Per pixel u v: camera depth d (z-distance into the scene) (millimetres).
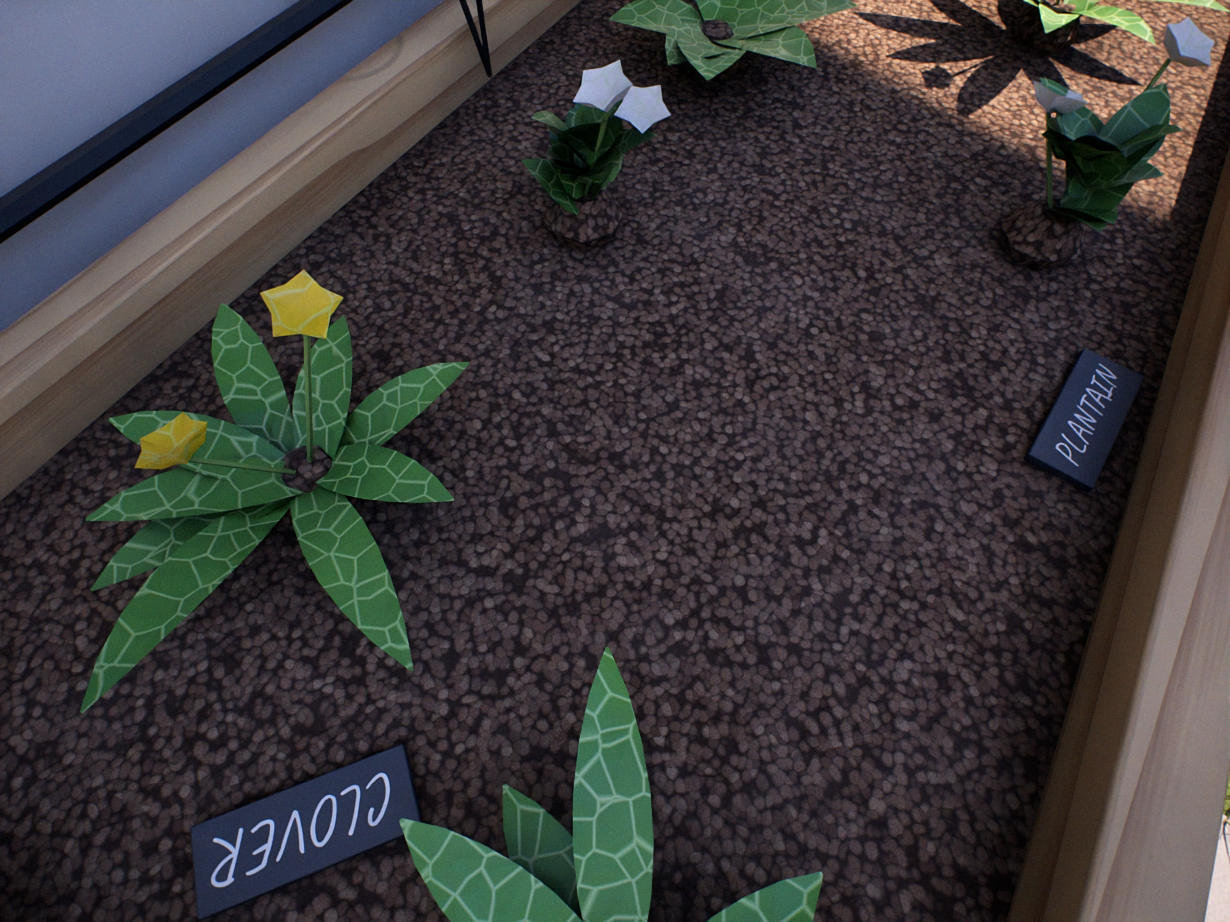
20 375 358
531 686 328
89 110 398
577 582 353
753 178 501
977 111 537
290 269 459
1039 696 325
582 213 447
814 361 421
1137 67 564
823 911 284
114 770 311
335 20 506
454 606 347
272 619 344
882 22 597
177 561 302
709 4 552
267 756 314
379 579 305
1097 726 291
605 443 393
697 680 329
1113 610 328
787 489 378
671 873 291
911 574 354
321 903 286
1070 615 344
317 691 327
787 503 374
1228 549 308
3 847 296
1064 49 574
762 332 432
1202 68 563
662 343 428
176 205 419
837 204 487
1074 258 445
